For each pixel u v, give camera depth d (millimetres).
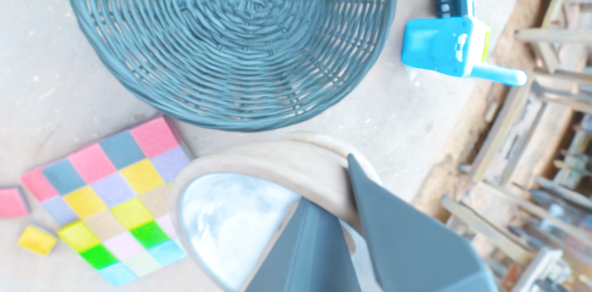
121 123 197
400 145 350
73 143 182
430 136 373
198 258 144
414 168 377
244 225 171
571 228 1072
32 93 158
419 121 353
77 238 184
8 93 149
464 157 1751
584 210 2424
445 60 238
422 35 266
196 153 234
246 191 164
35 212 176
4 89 147
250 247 171
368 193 76
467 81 378
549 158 2685
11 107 152
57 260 193
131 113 199
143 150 196
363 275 144
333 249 87
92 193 184
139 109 202
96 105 185
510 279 1142
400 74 315
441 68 243
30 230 169
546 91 1500
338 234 98
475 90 1593
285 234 78
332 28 260
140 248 214
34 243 172
